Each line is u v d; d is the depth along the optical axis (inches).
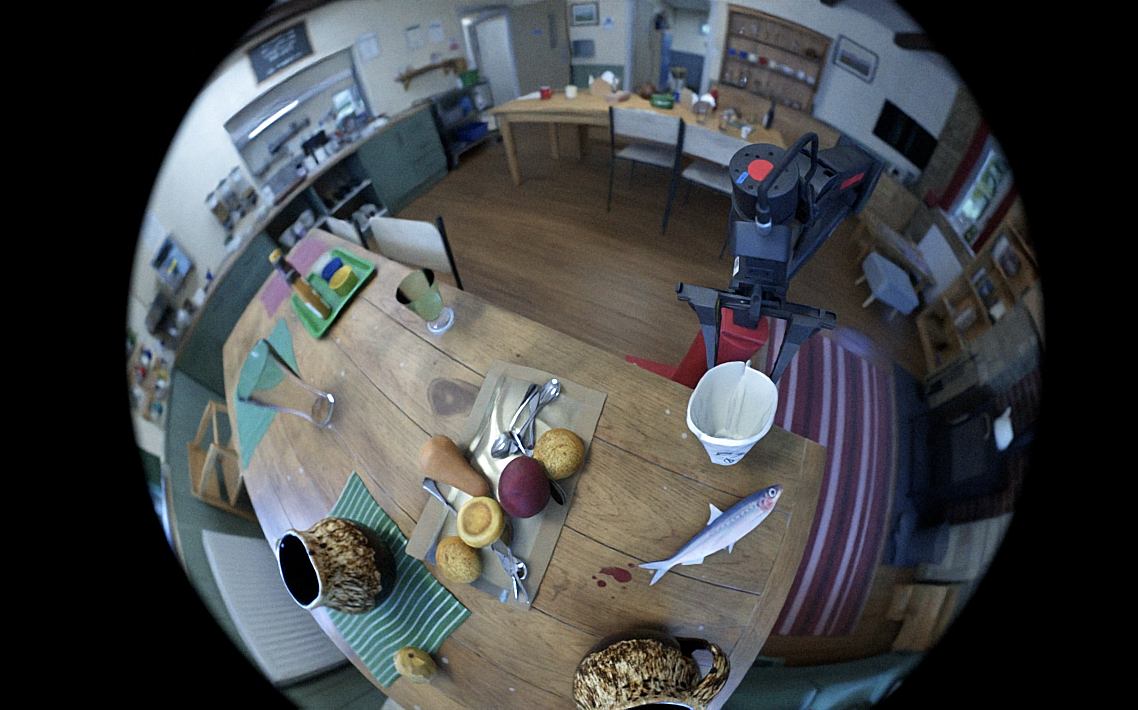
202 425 15.21
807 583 26.72
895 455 34.96
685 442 15.49
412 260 32.52
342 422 16.28
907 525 25.05
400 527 12.78
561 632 9.94
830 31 31.49
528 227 73.61
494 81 138.39
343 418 16.46
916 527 23.57
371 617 8.82
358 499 13.35
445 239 27.85
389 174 74.15
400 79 64.45
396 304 22.08
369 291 23.38
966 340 29.72
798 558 10.70
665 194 81.60
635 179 87.10
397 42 49.91
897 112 37.50
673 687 4.67
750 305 8.84
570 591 11.35
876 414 40.79
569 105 56.33
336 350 19.81
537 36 89.54
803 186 6.79
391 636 8.33
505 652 9.01
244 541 13.36
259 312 24.63
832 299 58.34
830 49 39.19
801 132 73.41
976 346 21.60
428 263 31.45
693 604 10.40
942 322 43.35
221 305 30.95
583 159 97.49
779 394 46.11
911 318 54.46
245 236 37.96
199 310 22.92
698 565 11.66
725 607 9.98
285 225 54.84
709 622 9.60
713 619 9.67
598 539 12.92
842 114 61.13
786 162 4.17
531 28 85.39
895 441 36.61
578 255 66.47
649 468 14.86
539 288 61.41
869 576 22.68
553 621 10.33
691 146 47.36
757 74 71.06
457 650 8.71
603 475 14.79
